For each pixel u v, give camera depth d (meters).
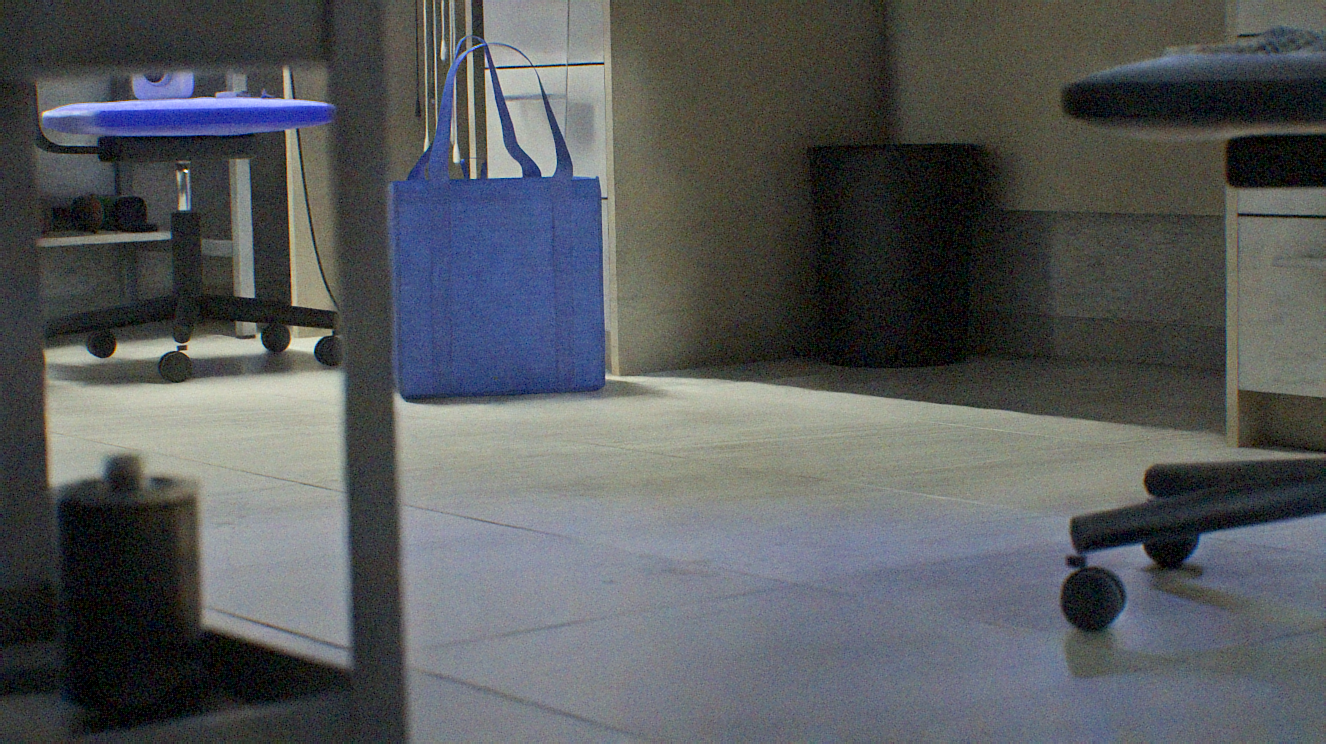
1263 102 2.004
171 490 1.353
